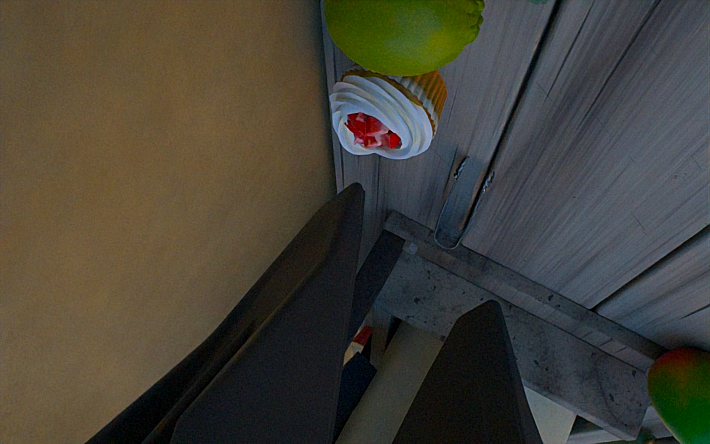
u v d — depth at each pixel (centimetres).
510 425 13.1
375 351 81.2
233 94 35.0
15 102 21.1
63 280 28.5
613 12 26.7
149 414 11.9
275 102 40.8
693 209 35.4
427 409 15.0
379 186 55.0
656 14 25.7
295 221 58.0
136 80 26.5
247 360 8.3
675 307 46.4
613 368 56.0
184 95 30.5
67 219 26.7
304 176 54.0
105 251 30.6
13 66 20.4
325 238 12.3
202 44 29.8
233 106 35.7
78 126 24.6
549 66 31.5
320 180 59.1
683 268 41.2
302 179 53.9
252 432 7.7
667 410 46.6
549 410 57.6
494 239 52.3
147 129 29.0
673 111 29.8
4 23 19.3
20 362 28.4
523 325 57.4
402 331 64.2
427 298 58.1
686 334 49.3
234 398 7.7
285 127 44.4
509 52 32.1
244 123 38.1
